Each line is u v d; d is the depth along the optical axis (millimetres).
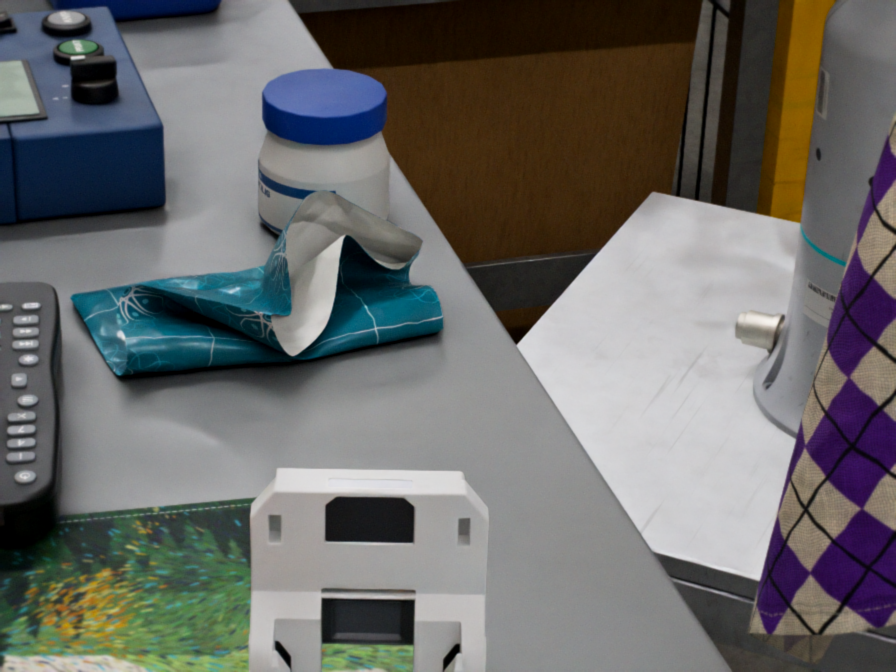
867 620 752
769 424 1420
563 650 888
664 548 1296
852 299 736
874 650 1264
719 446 1395
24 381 1000
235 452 1009
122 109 1210
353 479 753
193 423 1030
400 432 1028
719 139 2510
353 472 756
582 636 897
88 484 983
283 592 765
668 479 1360
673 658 886
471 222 2582
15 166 1183
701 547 1298
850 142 1320
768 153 2641
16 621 892
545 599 918
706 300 1563
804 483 758
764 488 1355
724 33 3939
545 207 2600
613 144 2571
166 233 1198
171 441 1016
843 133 1322
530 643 892
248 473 994
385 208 1203
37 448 953
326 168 1167
